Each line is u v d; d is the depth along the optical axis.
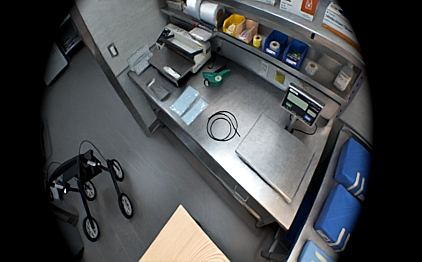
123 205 1.694
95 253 1.607
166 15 1.638
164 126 2.314
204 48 1.356
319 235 0.738
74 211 1.796
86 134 2.464
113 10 1.213
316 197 0.828
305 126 1.042
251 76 1.319
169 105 1.284
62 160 2.285
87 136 2.440
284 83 1.101
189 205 1.767
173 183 1.909
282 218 0.810
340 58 0.787
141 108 1.966
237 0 0.745
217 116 1.173
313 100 0.737
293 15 0.632
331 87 0.780
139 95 1.853
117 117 2.535
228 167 0.983
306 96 0.755
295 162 0.866
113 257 1.581
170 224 0.944
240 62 1.304
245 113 1.154
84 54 3.797
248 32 1.059
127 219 1.768
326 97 0.909
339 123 1.017
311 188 1.441
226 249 1.521
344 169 0.780
